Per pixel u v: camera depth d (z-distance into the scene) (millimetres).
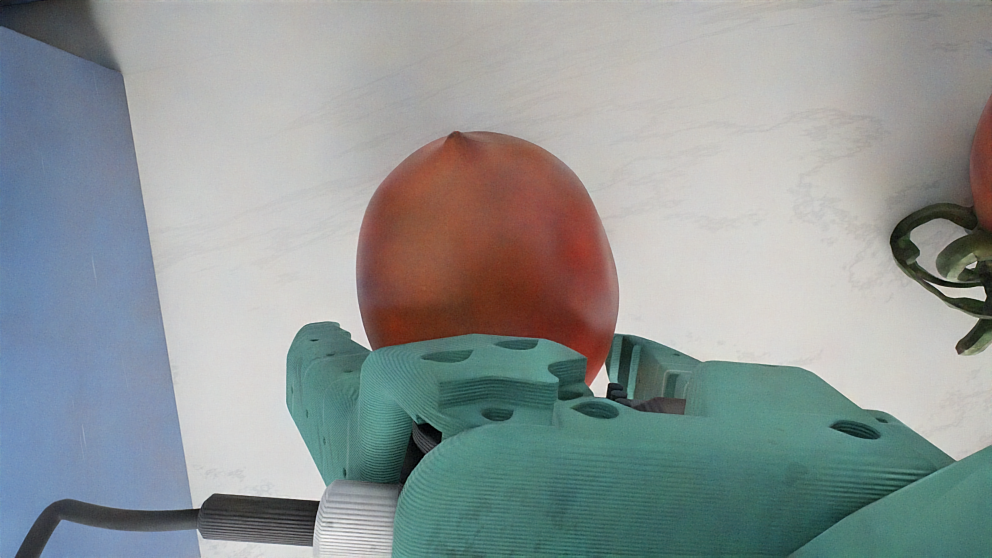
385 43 176
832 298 167
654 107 170
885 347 167
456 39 174
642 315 172
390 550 76
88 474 149
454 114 175
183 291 185
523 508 54
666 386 116
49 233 148
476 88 174
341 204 179
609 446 54
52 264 148
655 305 172
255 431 184
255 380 184
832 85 165
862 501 54
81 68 166
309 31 178
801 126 166
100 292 162
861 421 63
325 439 98
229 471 186
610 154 171
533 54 172
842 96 165
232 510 79
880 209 165
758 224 168
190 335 185
